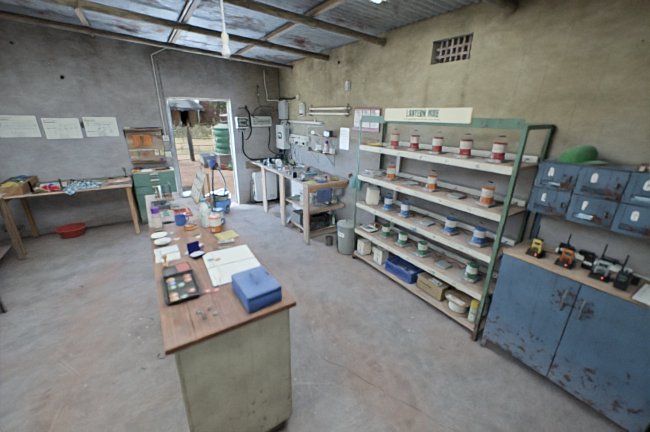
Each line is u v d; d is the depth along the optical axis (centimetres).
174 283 155.6
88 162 434.5
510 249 206.9
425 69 279.5
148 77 443.9
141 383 199.2
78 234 425.7
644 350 152.9
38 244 400.7
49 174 415.1
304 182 394.8
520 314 203.3
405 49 295.4
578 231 199.9
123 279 320.5
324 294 298.5
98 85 415.4
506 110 225.1
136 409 182.0
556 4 189.8
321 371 209.8
